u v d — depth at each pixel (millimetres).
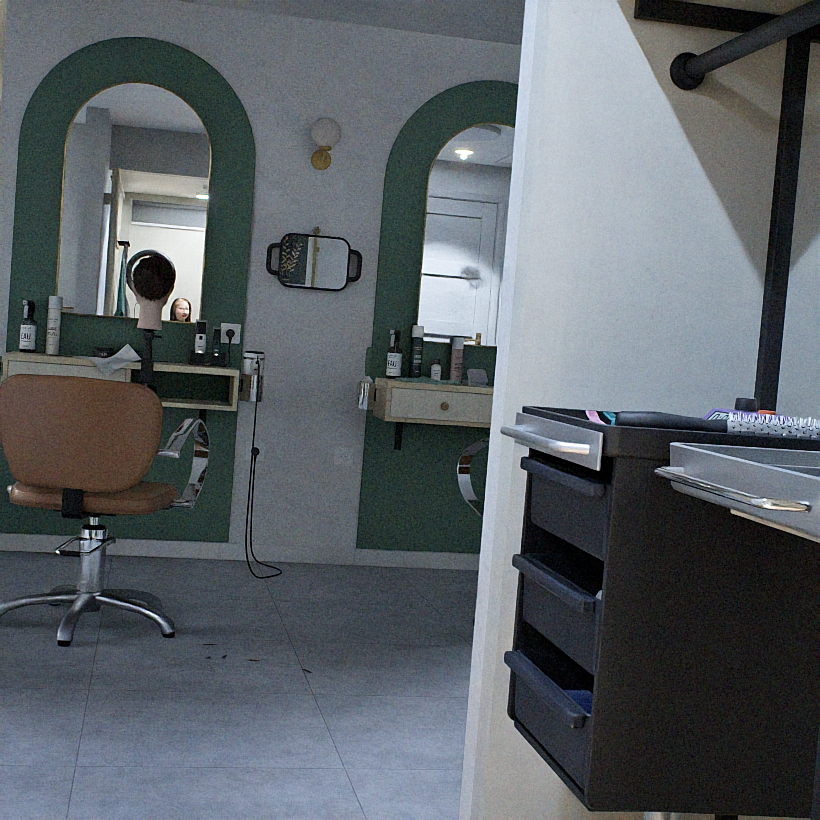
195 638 4067
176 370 5064
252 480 5473
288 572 5297
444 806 2768
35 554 5254
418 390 5265
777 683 1335
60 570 4969
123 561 5253
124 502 3906
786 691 1337
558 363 1658
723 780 1330
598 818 1712
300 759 2998
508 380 1698
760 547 1321
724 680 1323
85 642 3910
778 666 1334
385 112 5480
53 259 5231
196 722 3214
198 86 5299
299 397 5489
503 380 1722
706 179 1681
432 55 5503
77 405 3808
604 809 1307
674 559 1303
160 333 5336
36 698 3308
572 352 1660
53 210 5218
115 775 2798
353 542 5579
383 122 5481
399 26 5409
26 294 5220
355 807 2721
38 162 5194
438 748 3159
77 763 2854
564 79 1634
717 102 1677
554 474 1420
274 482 5492
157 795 2700
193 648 3941
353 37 5431
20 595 4482
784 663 1335
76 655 3754
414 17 5238
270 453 5481
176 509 5398
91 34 5220
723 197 1687
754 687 1330
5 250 5211
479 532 5668
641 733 1308
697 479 1106
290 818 2631
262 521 5494
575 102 1639
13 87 5175
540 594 1496
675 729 1315
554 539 1582
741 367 1709
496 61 5560
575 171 1645
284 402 5478
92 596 4088
